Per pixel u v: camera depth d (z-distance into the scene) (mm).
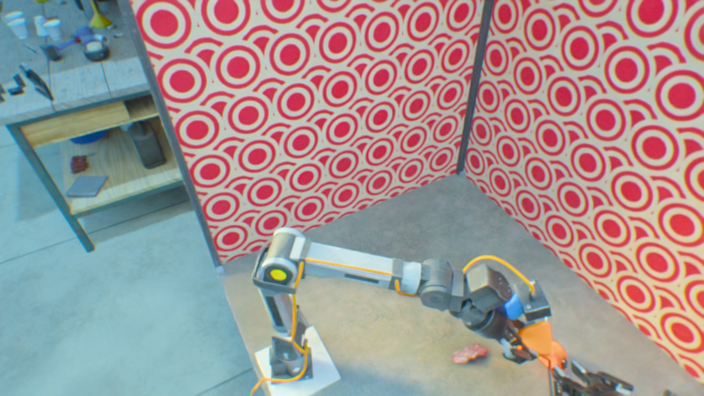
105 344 1999
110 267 2322
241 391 1830
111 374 1896
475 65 1332
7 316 2118
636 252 1075
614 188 1069
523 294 832
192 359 1937
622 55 942
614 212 1092
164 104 944
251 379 1866
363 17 1068
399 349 1119
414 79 1260
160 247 2415
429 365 1086
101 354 1964
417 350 1116
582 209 1177
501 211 1468
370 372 1077
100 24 2462
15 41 2360
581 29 1005
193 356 1947
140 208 2644
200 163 1093
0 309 2147
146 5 837
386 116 1293
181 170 1057
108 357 1953
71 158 2469
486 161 1465
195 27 902
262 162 1180
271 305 878
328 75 1118
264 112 1093
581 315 1178
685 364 1059
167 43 894
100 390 1846
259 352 1112
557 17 1049
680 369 1065
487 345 1121
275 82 1059
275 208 1300
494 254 1335
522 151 1302
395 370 1079
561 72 1091
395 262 794
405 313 1194
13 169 2946
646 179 988
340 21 1046
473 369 1076
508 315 846
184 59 928
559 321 1166
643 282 1086
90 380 1878
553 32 1073
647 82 915
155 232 2498
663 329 1081
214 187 1155
